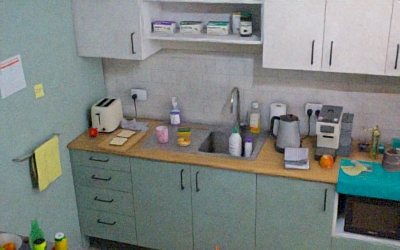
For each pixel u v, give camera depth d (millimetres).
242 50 3345
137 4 3118
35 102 3017
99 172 3404
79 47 3378
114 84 3775
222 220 3210
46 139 3162
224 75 3447
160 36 3179
